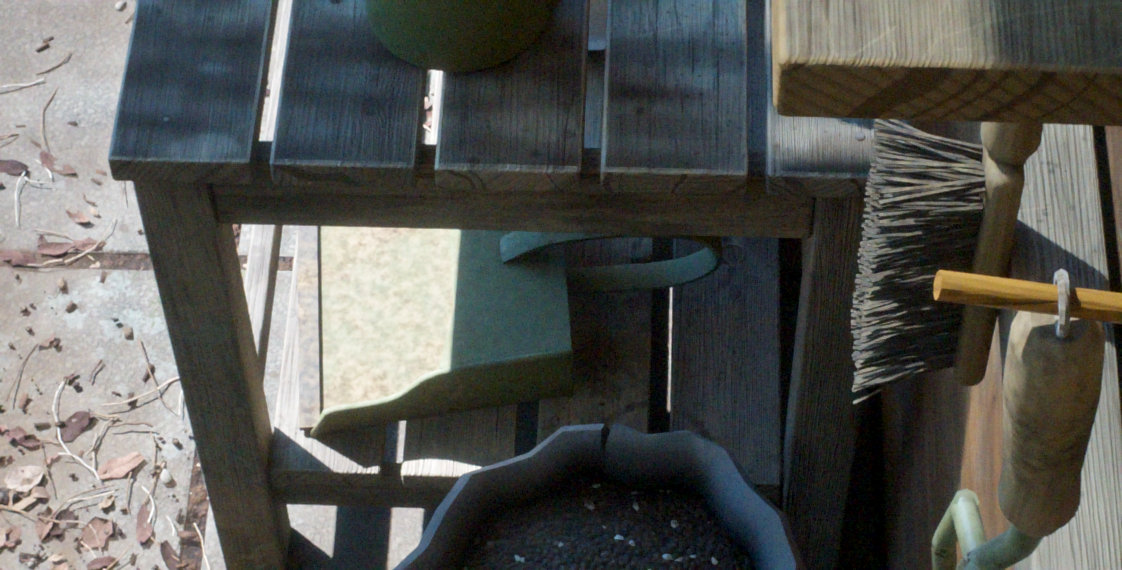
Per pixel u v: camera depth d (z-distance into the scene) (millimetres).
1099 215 1109
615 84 1688
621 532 1551
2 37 2452
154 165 1656
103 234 2317
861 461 2179
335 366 2038
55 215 2330
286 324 2068
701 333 2060
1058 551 1014
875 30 609
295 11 1726
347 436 2006
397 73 1695
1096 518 1022
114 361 2239
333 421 1989
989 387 1498
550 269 2012
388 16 1672
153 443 2188
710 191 1662
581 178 1657
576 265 2099
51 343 2250
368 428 2010
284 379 2036
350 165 1652
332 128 1668
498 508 1564
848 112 617
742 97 1683
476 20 1653
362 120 1672
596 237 1997
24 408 2207
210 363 1859
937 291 835
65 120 2393
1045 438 880
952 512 1004
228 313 1807
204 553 2128
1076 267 1093
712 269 2043
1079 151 1129
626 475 1562
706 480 1557
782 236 1730
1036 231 1104
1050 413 866
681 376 2037
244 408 1907
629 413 2017
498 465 1560
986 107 614
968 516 996
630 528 1554
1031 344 849
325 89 1686
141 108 1678
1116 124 618
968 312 1121
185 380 1879
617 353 2050
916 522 1885
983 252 1083
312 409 2010
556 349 1969
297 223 1735
